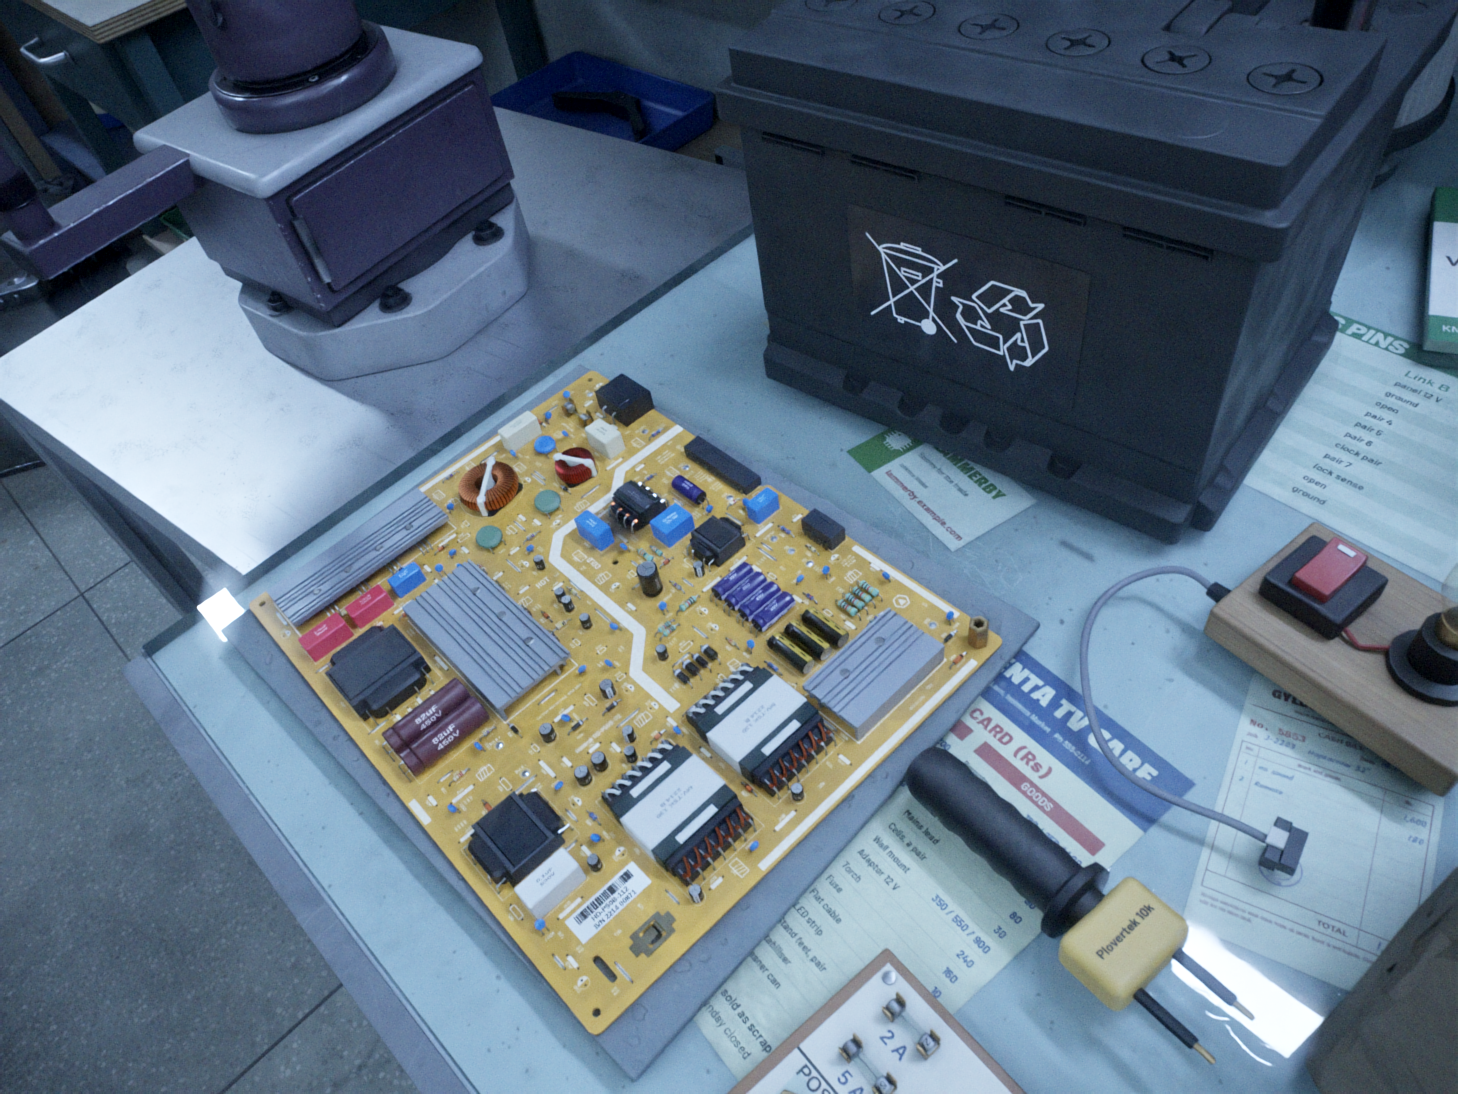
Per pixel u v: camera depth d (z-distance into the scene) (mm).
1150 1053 356
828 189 480
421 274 810
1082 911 357
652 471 550
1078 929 351
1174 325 410
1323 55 379
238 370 842
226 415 805
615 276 849
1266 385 491
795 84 450
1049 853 369
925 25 441
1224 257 377
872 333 527
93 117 1721
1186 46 398
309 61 696
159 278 959
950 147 413
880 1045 349
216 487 750
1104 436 472
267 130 713
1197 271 388
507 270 824
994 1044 365
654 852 398
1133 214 381
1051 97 391
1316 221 420
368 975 412
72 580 1753
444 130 770
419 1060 387
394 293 779
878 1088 335
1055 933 365
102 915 1332
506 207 858
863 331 530
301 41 686
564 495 547
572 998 377
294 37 683
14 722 1567
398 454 743
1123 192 378
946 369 510
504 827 414
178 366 859
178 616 1662
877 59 431
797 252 522
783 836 406
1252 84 373
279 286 777
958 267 462
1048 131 388
